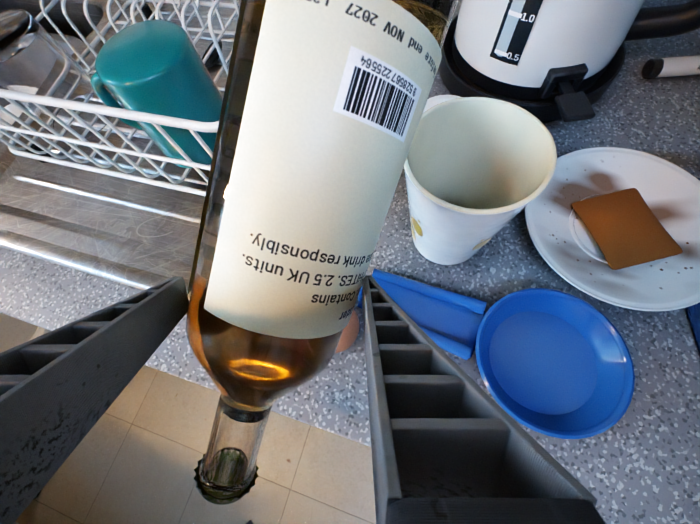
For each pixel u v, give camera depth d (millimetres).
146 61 251
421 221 227
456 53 344
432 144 235
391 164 113
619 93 335
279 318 115
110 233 343
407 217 308
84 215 357
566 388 234
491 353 248
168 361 280
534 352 245
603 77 323
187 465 1078
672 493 210
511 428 60
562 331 249
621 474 216
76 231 342
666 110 321
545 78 299
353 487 1004
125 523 1034
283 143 97
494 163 240
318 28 89
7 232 351
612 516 209
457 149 244
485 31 296
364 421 245
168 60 250
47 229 347
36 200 373
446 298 259
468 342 252
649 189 279
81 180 378
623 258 257
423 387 74
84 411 89
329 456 1043
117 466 1101
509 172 232
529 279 272
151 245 331
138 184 366
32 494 74
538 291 245
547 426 216
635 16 278
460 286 277
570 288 266
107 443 1133
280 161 99
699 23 271
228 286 113
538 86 307
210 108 295
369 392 91
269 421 1102
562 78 291
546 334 249
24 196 378
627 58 352
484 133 228
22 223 354
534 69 294
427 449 63
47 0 536
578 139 320
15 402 71
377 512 65
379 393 69
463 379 74
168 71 250
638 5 265
